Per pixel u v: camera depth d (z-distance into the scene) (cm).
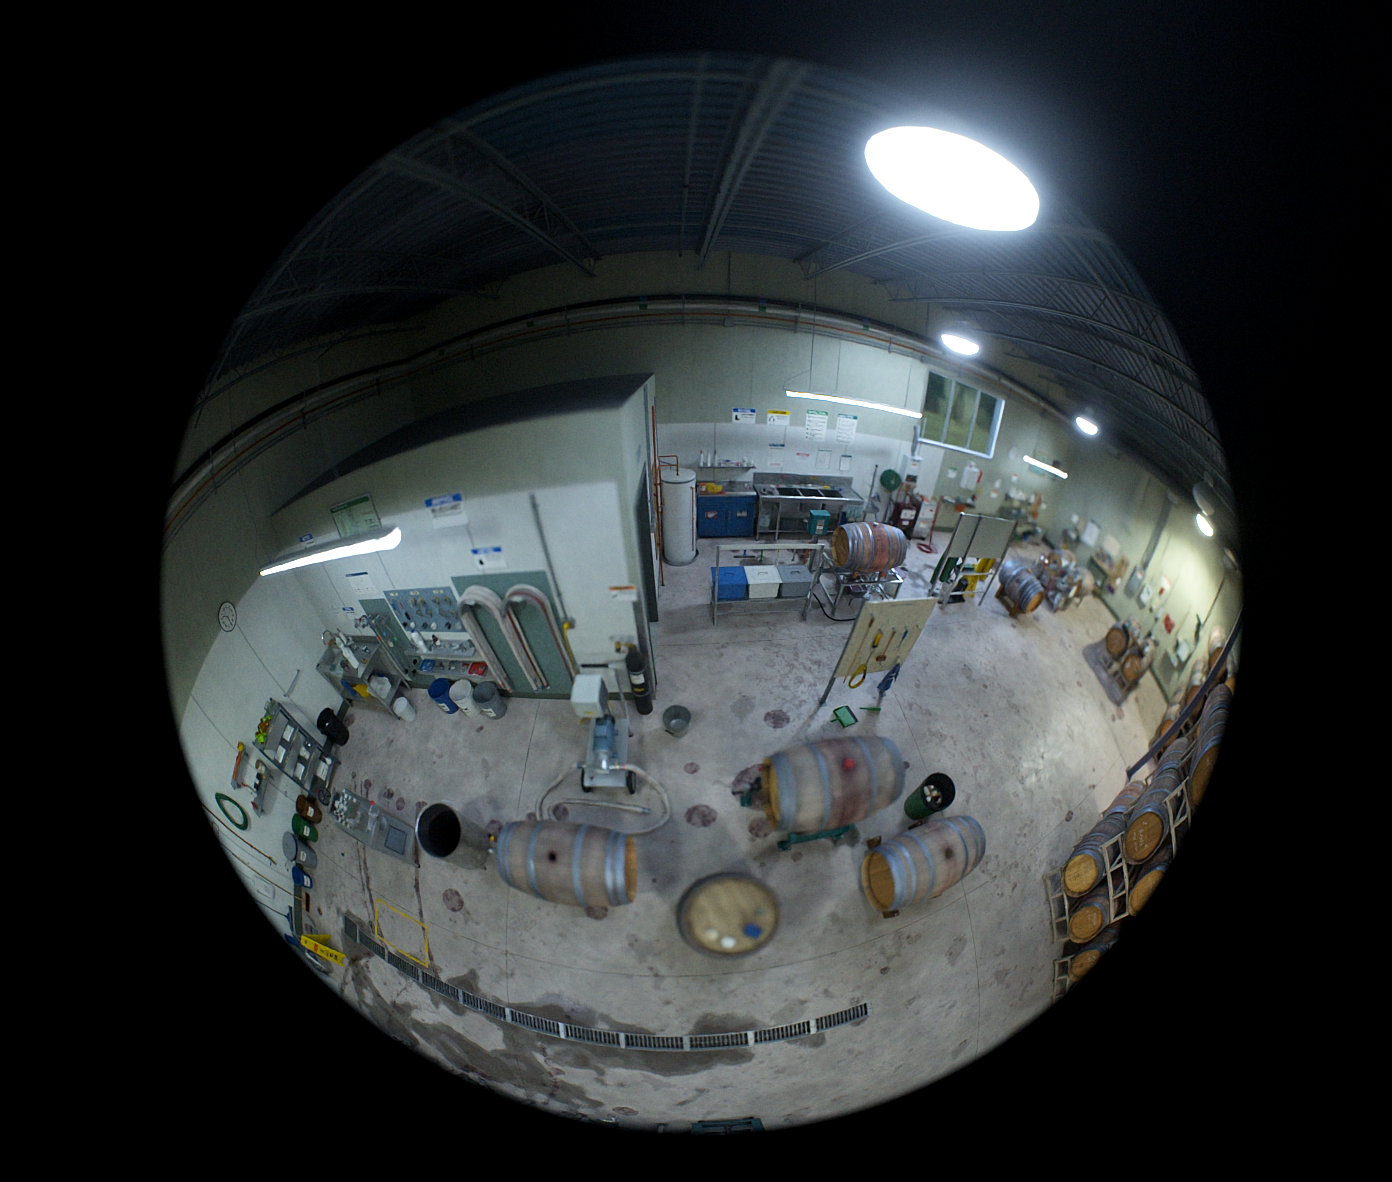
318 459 230.4
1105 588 470.4
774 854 235.2
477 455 188.1
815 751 210.3
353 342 216.7
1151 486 241.2
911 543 641.6
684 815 266.8
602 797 276.3
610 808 268.3
